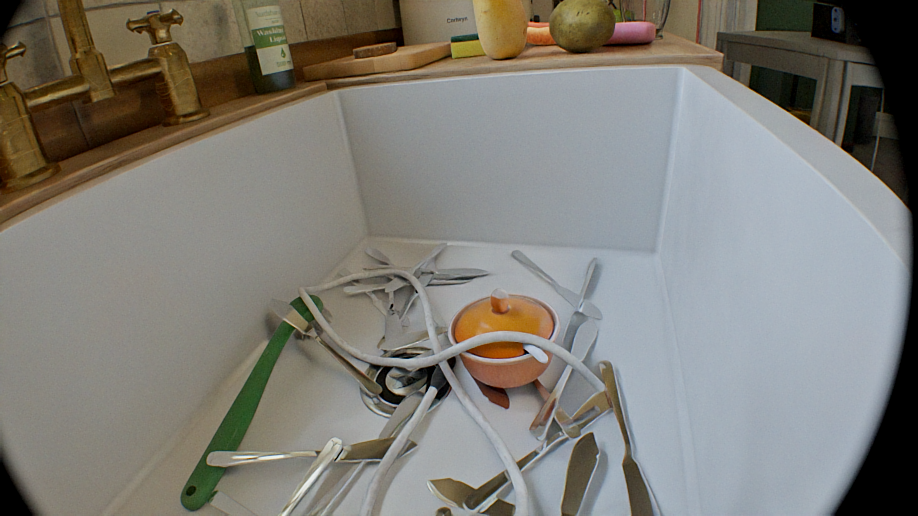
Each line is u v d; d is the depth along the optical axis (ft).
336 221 1.936
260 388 1.226
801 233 0.533
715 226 0.954
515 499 0.921
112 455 0.987
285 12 2.275
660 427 1.024
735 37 2.424
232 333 1.388
